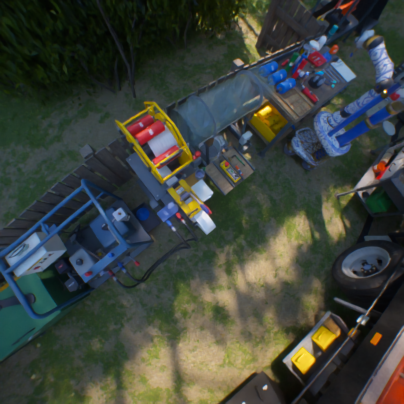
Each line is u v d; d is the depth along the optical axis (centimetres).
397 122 252.3
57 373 140.4
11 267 84.8
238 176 134.5
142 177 132.0
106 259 96.8
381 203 164.6
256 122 180.0
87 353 146.9
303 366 118.5
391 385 80.9
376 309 115.7
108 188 162.1
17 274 87.8
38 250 92.0
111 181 156.4
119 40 145.3
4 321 102.9
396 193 142.8
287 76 141.3
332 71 151.1
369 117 113.4
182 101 130.1
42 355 141.6
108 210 142.1
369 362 85.2
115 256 97.8
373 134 237.4
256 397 114.8
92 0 111.1
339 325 140.9
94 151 114.5
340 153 146.1
